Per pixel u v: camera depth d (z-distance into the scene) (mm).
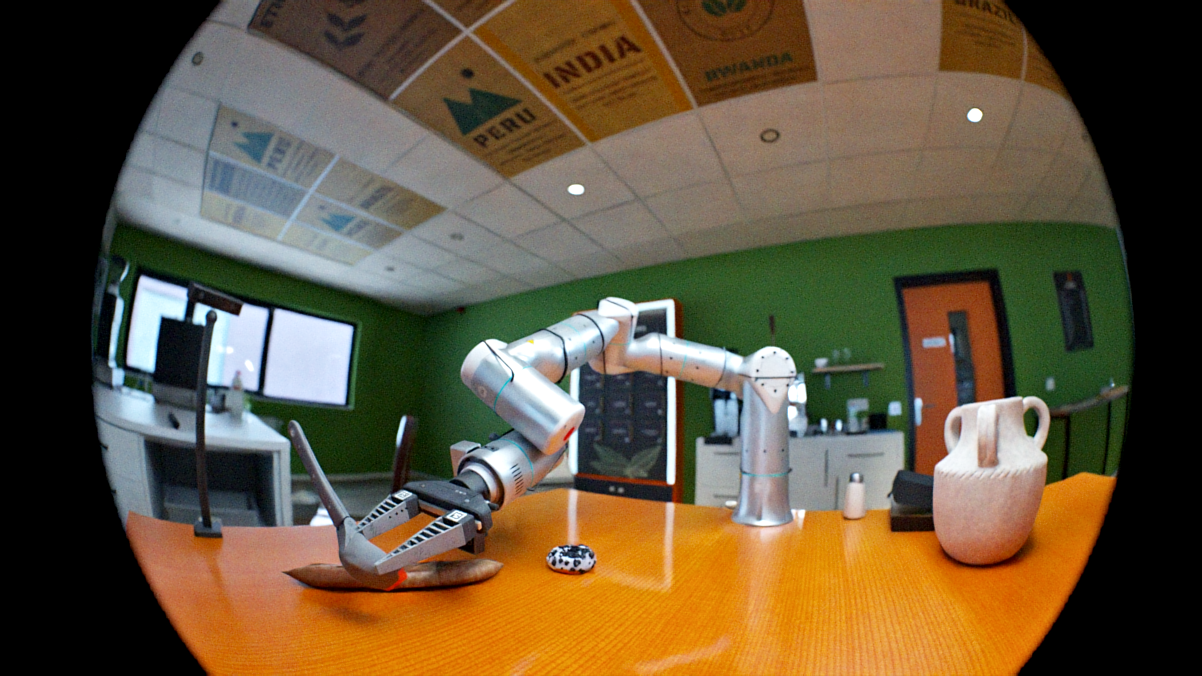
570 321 782
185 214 1712
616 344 906
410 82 1319
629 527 802
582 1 1011
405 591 394
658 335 944
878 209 2222
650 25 1121
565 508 967
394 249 3096
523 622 368
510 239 3037
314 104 1266
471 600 407
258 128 1271
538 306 4239
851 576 431
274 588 281
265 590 266
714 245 3084
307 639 217
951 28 689
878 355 2431
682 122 1679
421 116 1559
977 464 352
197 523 309
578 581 503
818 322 2718
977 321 2087
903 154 1600
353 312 4311
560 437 557
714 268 3250
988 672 101
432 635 305
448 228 2783
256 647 157
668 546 668
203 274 2457
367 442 4388
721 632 344
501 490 502
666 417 3066
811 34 1034
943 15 649
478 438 4396
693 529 775
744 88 1414
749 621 361
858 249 2616
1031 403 331
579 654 309
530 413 554
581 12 1063
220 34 493
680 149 1895
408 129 1626
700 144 1840
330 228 2584
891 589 356
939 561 385
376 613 319
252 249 2678
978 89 917
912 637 233
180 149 1025
